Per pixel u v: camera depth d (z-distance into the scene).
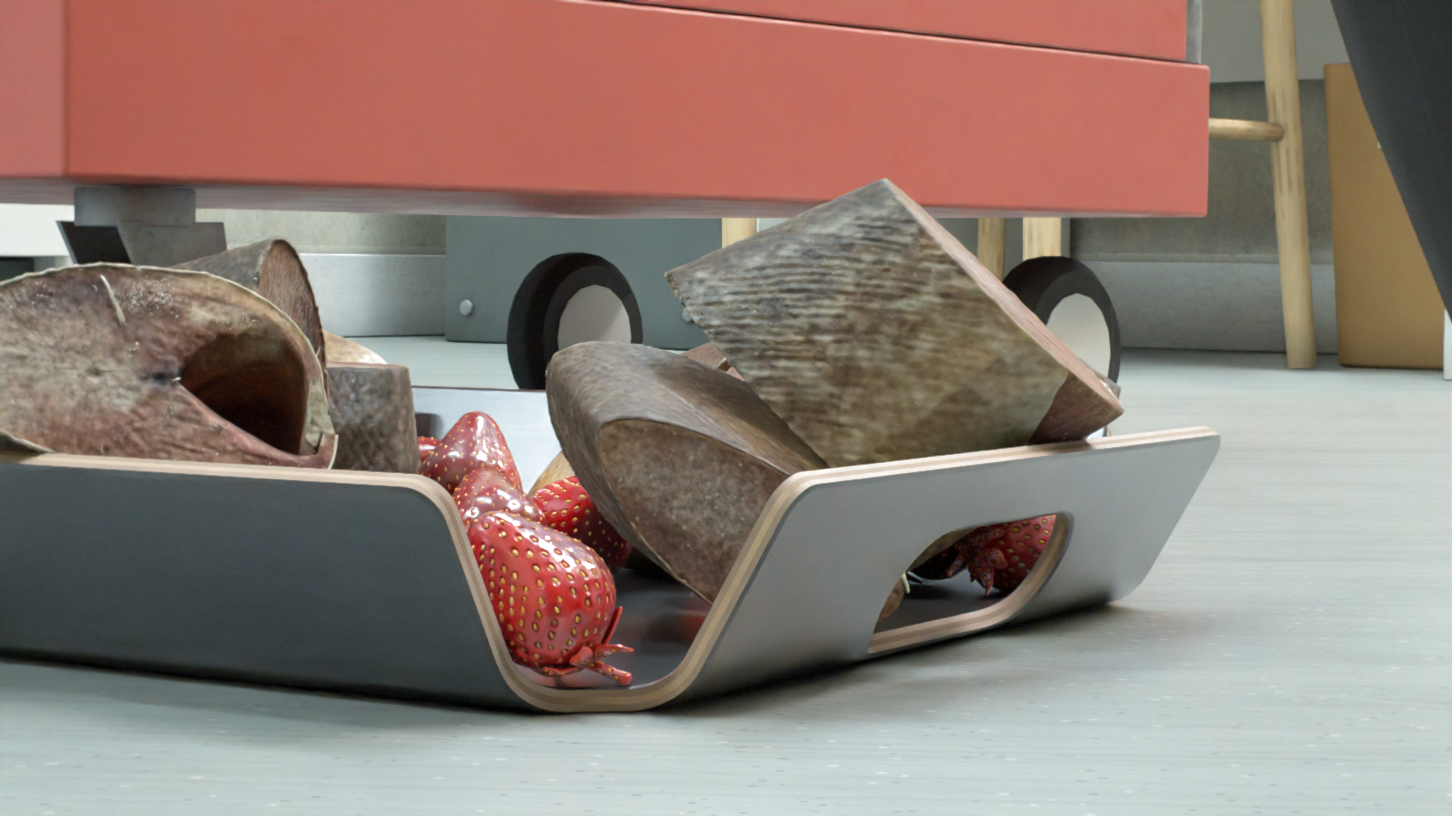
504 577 0.609
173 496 0.623
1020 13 1.396
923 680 0.674
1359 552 0.987
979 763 0.563
